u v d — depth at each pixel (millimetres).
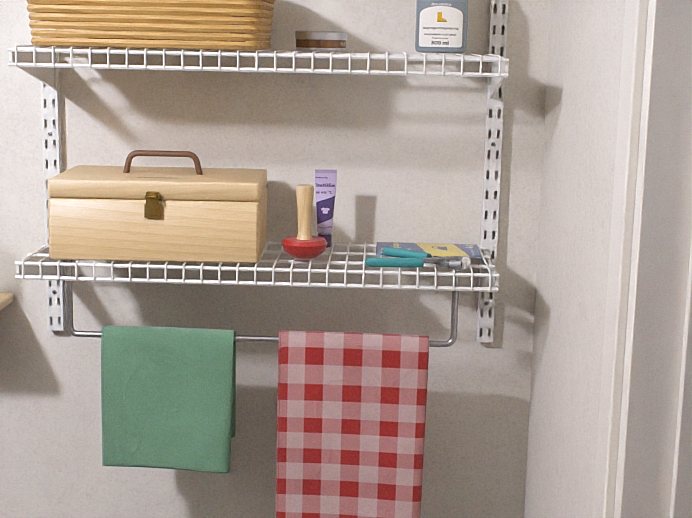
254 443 1956
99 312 1921
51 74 1816
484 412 1934
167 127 1861
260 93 1846
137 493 1978
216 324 1919
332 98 1845
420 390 1757
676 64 1125
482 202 1855
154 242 1665
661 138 1138
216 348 1756
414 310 1905
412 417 1762
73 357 1937
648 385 1185
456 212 1873
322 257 1893
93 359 1936
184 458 1782
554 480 1650
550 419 1701
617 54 1288
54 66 1612
